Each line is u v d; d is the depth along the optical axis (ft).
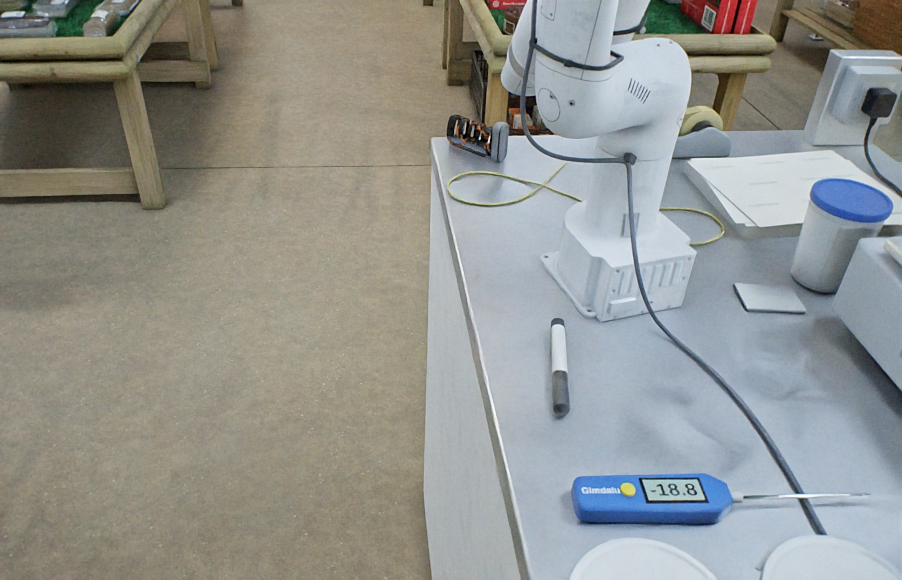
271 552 5.177
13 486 5.544
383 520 5.418
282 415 6.231
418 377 6.664
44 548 5.129
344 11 15.935
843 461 2.168
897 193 3.571
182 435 6.019
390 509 5.497
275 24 14.996
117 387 6.439
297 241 8.451
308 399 6.393
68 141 10.313
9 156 9.890
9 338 6.907
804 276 2.869
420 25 15.346
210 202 9.093
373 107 11.743
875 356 2.470
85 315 7.224
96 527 5.288
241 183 9.521
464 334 2.896
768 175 3.512
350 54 13.725
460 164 3.663
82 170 8.709
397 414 6.281
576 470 2.101
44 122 10.797
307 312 7.384
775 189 3.398
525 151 3.811
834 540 1.741
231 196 9.236
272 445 5.961
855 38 13.520
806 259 2.835
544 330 2.611
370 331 7.174
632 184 2.383
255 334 7.079
